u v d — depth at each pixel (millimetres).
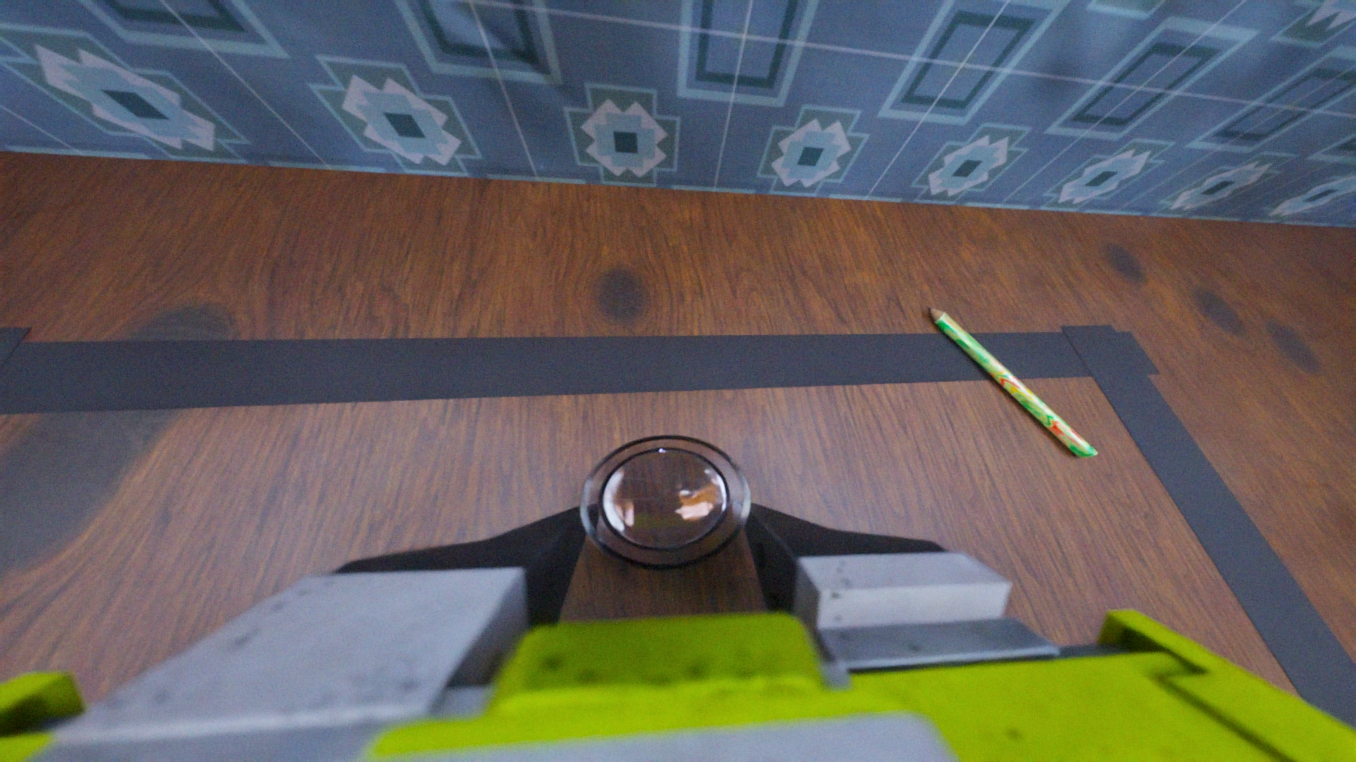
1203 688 54
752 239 207
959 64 161
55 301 141
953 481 160
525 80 154
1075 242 248
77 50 133
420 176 193
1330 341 240
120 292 146
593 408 152
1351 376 228
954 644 62
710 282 189
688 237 201
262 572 114
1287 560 166
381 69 146
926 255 222
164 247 156
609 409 153
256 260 160
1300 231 298
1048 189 240
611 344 166
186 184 171
